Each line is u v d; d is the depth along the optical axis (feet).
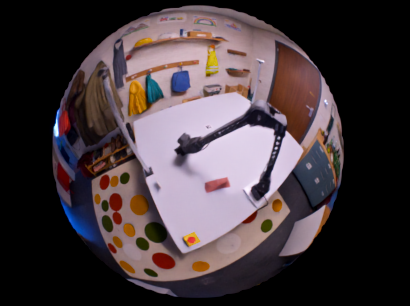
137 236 3.257
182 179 2.476
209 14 1.594
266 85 5.675
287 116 5.314
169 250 3.051
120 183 4.722
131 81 3.698
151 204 4.252
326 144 2.196
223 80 6.003
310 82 2.223
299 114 4.334
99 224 3.029
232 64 5.259
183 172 2.578
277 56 3.274
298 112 4.350
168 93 5.183
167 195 2.248
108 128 3.475
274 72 4.423
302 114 4.104
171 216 1.980
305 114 3.871
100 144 4.762
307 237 1.059
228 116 3.822
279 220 3.478
